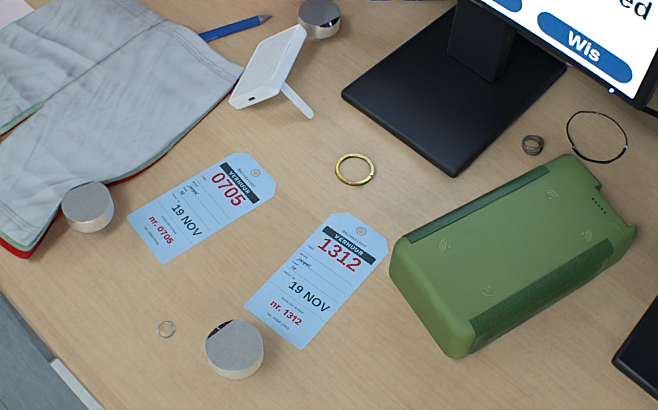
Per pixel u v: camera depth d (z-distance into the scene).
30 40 0.764
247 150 0.698
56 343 0.586
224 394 0.569
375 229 0.655
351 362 0.587
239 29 0.778
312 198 0.671
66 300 0.608
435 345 0.597
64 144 0.688
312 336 0.598
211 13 0.799
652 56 0.539
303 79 0.748
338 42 0.779
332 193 0.674
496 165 0.697
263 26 0.789
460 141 0.694
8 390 1.492
